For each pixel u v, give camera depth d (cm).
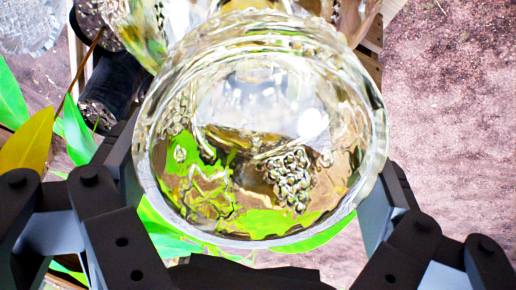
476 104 174.4
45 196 10.0
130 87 65.2
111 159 11.1
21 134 31.6
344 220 37.5
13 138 31.1
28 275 9.7
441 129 193.1
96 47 50.8
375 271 8.2
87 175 9.9
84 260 10.4
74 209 9.3
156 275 7.4
